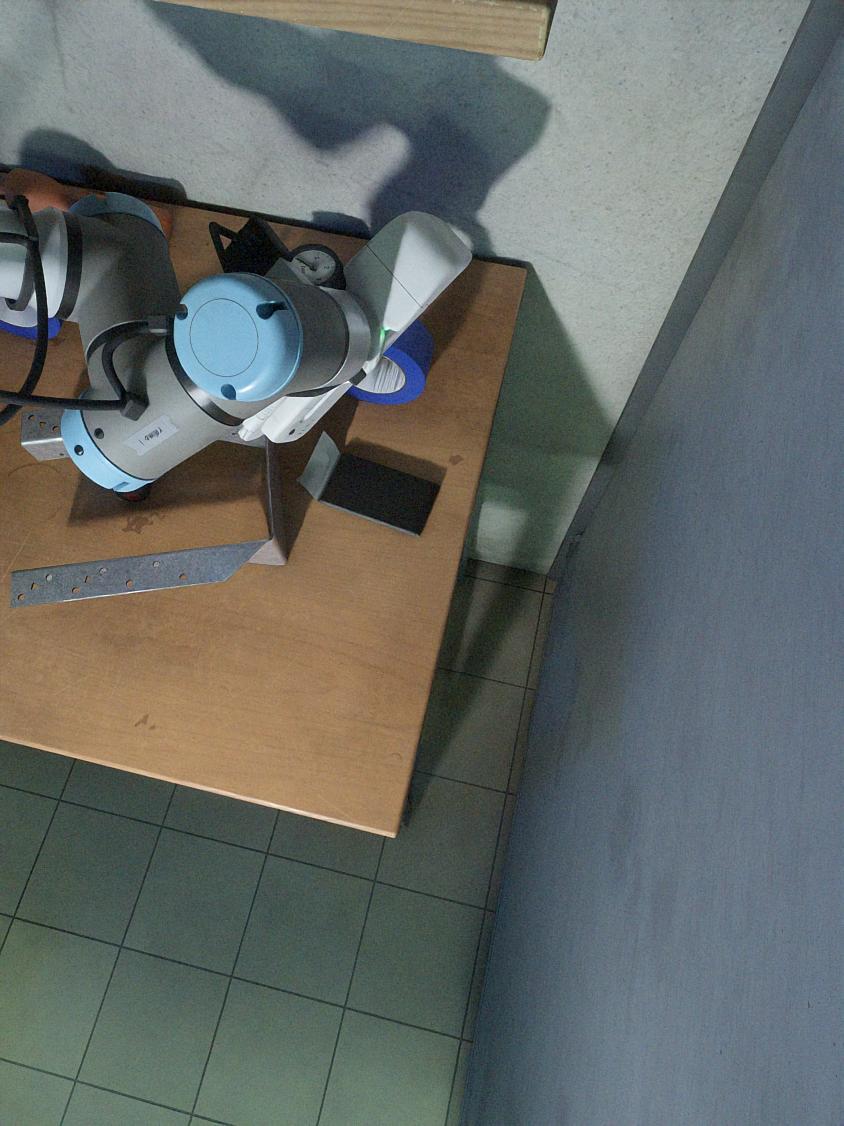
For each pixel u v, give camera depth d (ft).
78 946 4.201
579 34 1.766
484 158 2.139
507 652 4.814
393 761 1.867
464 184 2.239
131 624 1.996
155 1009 4.090
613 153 2.031
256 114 2.180
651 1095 1.306
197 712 1.911
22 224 1.363
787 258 1.564
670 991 1.323
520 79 1.900
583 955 2.005
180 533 2.092
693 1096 1.137
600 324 2.660
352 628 1.992
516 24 0.949
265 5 1.002
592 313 2.618
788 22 1.641
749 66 1.744
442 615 2.005
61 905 4.277
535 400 3.183
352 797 1.836
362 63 1.959
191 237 2.479
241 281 1.172
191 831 4.421
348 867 4.350
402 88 1.998
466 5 0.942
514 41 0.970
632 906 1.660
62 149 2.483
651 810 1.674
